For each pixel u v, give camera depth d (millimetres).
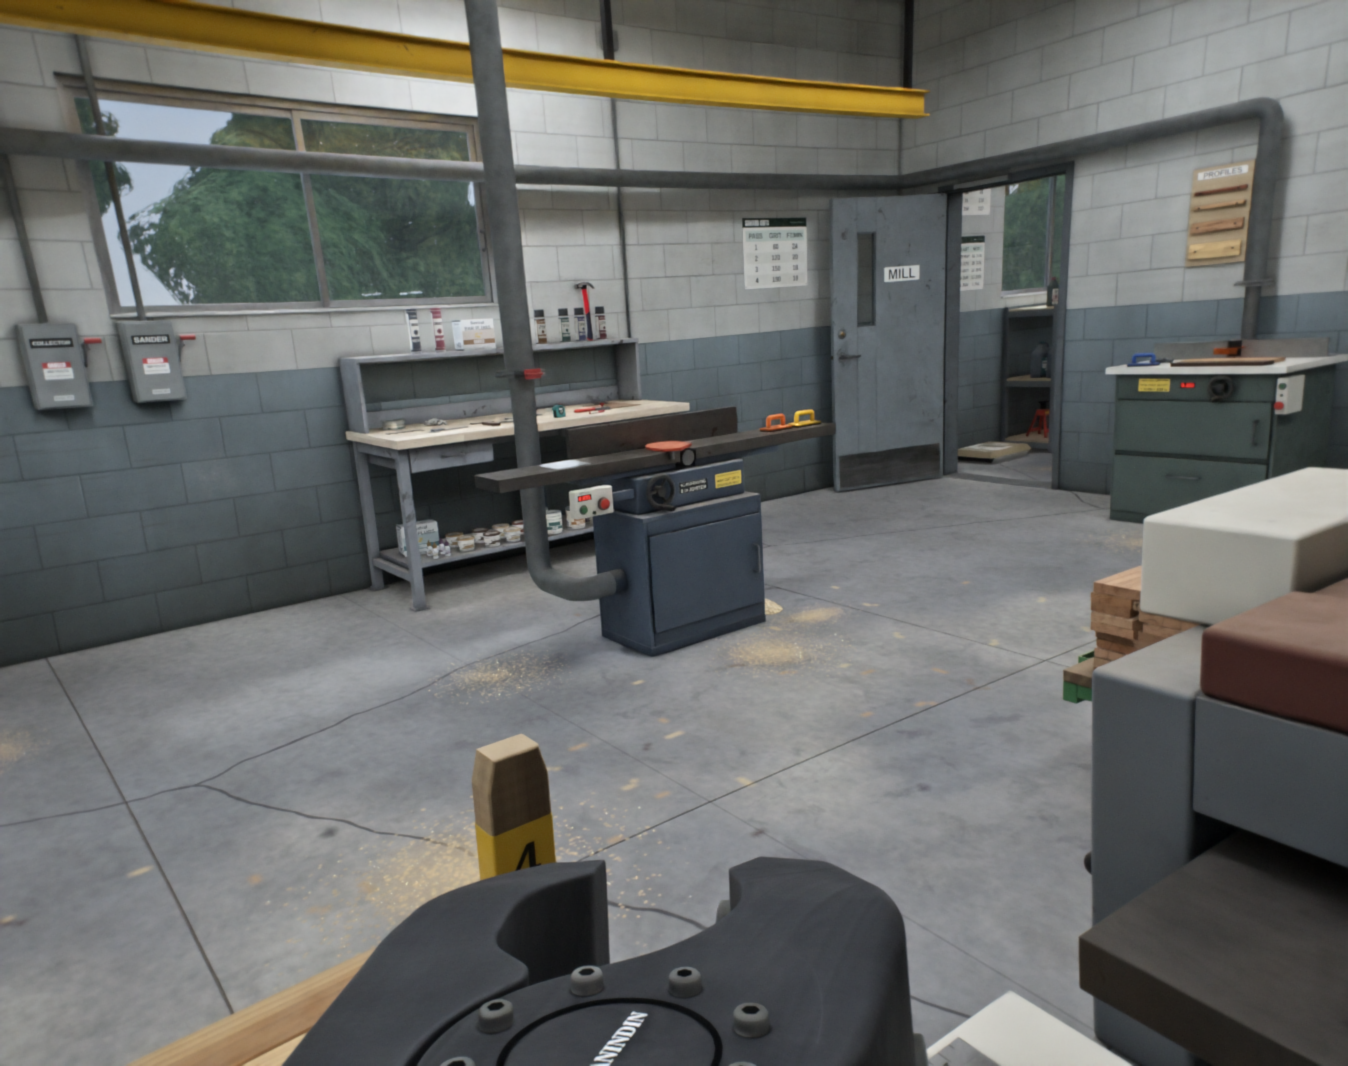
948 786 3006
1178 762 1027
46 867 2949
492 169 4042
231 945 2498
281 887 2723
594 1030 116
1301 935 904
